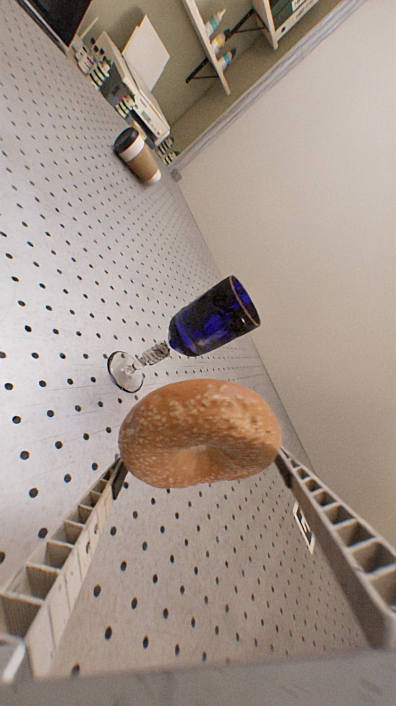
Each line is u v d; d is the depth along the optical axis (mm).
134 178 635
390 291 688
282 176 825
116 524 217
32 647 71
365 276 715
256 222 857
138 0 1379
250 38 1705
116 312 344
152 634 201
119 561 206
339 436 730
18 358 213
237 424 120
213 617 253
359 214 726
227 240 901
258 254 851
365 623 81
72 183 399
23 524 168
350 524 104
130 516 231
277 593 353
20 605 81
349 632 475
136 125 1296
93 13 1361
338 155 755
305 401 772
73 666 162
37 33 552
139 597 206
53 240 309
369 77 727
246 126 884
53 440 207
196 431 119
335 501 118
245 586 309
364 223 720
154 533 242
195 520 291
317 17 1554
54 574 89
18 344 219
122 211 497
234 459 144
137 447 131
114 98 1351
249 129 879
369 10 732
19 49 455
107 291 349
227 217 904
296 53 788
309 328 774
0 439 179
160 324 422
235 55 1756
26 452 190
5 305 225
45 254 289
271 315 825
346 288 734
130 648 185
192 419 118
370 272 710
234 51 1606
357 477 707
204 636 236
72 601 93
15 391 200
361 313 716
